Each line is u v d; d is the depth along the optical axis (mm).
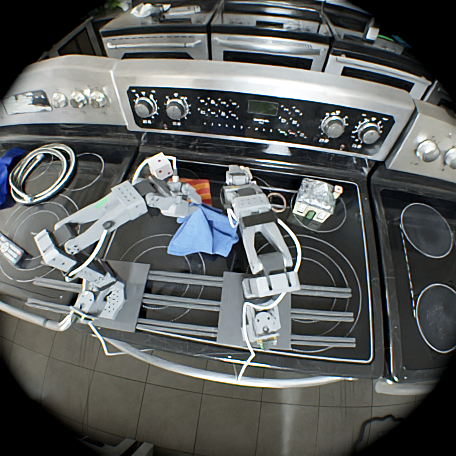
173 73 509
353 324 508
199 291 545
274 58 1390
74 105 597
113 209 333
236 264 575
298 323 512
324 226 623
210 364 1256
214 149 715
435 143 505
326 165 696
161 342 492
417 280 552
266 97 522
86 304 431
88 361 1245
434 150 498
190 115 589
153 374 1227
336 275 561
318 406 1149
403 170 592
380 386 525
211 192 673
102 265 430
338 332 501
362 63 1239
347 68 1339
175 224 626
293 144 614
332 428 1091
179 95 548
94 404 1140
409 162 570
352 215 639
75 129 750
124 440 1010
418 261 575
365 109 501
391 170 653
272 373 1233
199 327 488
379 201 659
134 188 354
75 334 1312
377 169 661
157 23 1273
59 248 300
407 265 571
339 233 613
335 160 675
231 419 1128
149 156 738
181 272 565
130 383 1202
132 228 620
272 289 270
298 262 342
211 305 513
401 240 603
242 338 473
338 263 575
